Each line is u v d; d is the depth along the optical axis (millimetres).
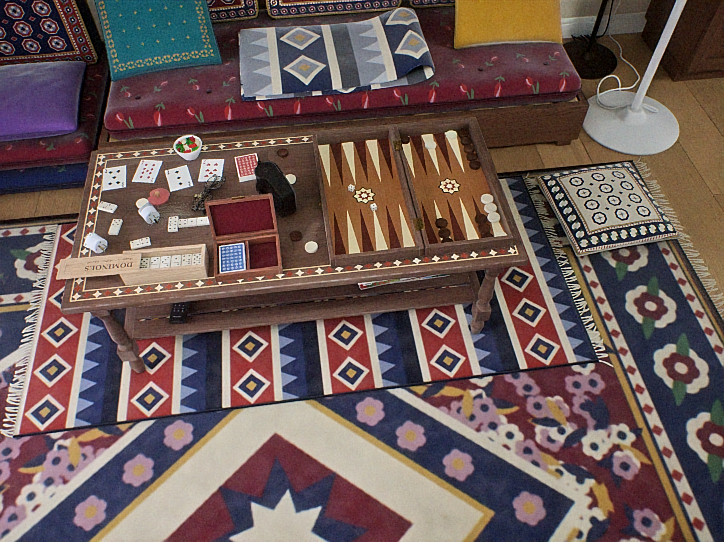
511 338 1900
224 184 1705
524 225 2177
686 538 1556
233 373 1832
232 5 2335
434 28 2382
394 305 1805
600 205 2093
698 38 2490
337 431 1730
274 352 1874
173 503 1613
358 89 2157
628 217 2072
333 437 1719
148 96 2147
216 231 1541
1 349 1892
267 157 1769
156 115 2103
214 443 1710
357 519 1587
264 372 1833
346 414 1760
